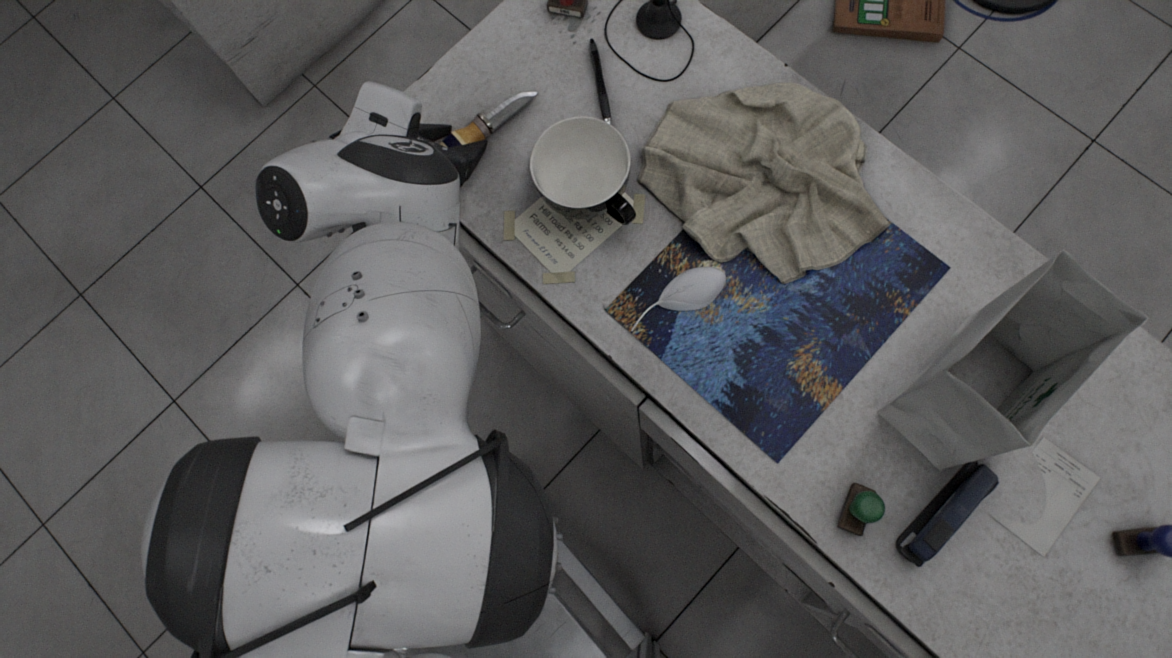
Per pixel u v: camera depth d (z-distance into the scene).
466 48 1.071
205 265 2.020
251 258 2.017
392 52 2.161
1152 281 1.851
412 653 0.960
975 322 0.853
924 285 0.937
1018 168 1.950
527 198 1.004
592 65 1.041
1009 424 0.678
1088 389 0.893
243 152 2.104
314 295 0.476
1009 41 2.049
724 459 0.898
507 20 1.079
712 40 1.050
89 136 2.150
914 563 0.823
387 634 0.405
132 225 2.066
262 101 2.119
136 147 2.130
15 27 2.268
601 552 1.763
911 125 2.001
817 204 0.943
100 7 2.268
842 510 0.874
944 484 0.875
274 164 0.696
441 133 1.006
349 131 0.812
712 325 0.941
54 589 1.818
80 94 2.190
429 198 0.708
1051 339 0.824
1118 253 1.875
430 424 0.436
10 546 1.852
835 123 0.972
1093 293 0.720
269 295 1.986
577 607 1.734
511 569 0.414
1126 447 0.873
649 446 1.436
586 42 1.061
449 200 0.726
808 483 0.885
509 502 0.428
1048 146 1.961
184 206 2.071
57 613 1.802
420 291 0.449
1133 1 2.058
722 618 1.709
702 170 0.964
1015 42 2.047
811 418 0.903
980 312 0.874
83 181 2.112
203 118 2.142
